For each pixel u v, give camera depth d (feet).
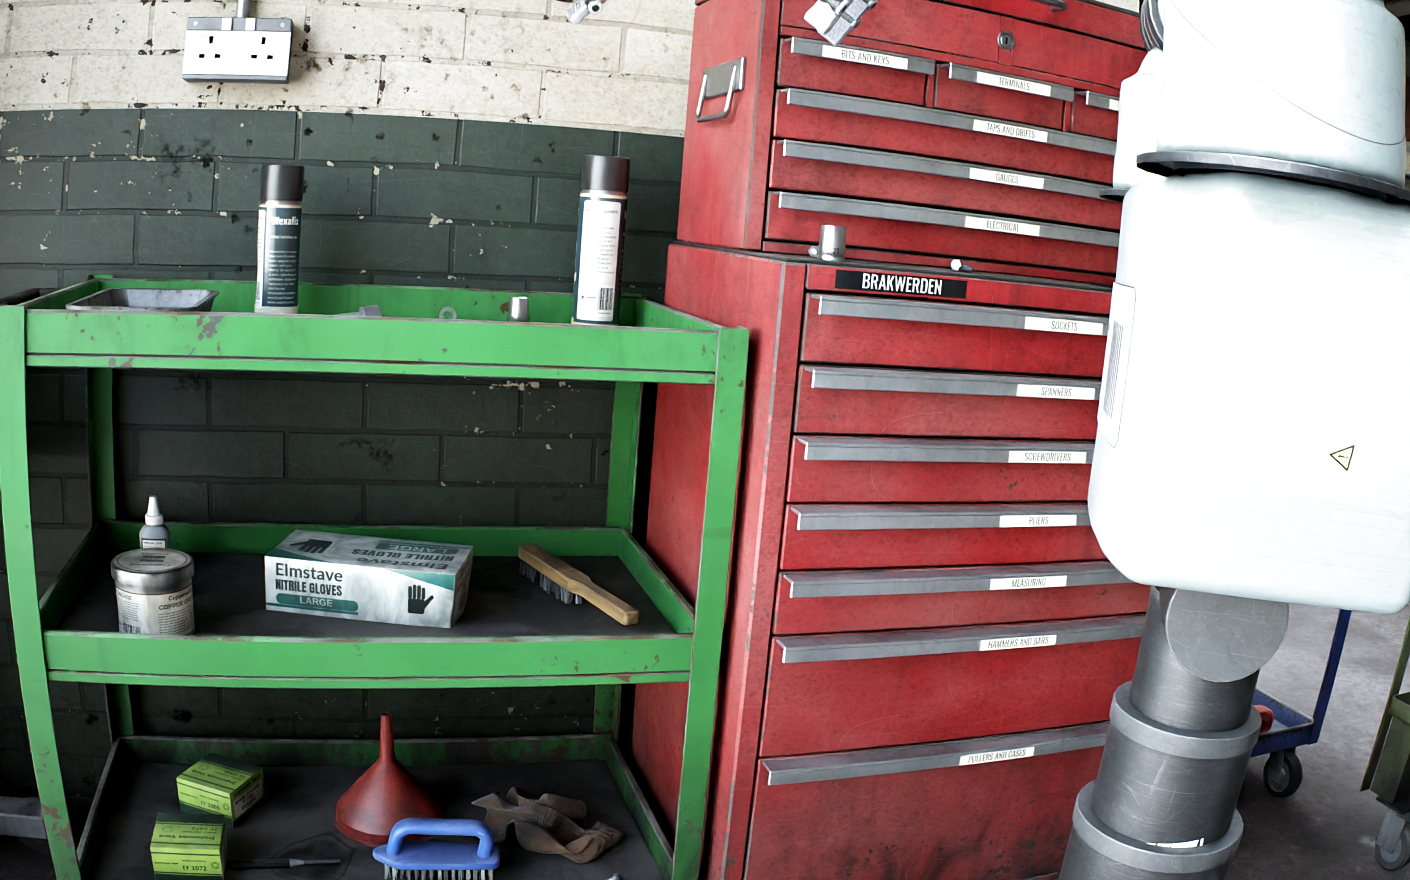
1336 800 6.468
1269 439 1.852
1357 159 1.572
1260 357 1.823
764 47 4.165
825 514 3.973
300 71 4.790
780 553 4.073
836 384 3.880
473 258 5.195
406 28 4.881
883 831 4.463
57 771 3.593
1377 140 1.573
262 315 3.523
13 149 4.469
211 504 5.082
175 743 5.136
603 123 5.226
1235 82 1.644
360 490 5.272
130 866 4.199
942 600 4.293
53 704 5.032
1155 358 2.067
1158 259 2.071
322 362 3.606
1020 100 4.504
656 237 5.413
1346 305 1.757
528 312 5.200
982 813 4.595
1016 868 4.733
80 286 4.273
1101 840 2.538
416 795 4.879
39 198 4.557
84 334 3.360
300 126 4.845
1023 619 4.426
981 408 4.163
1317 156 1.583
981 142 4.493
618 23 5.141
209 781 4.708
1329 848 5.839
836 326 3.932
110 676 3.603
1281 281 1.790
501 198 5.172
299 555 4.410
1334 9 1.529
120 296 4.217
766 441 3.958
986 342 4.112
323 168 4.916
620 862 4.808
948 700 4.406
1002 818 4.635
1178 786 2.433
